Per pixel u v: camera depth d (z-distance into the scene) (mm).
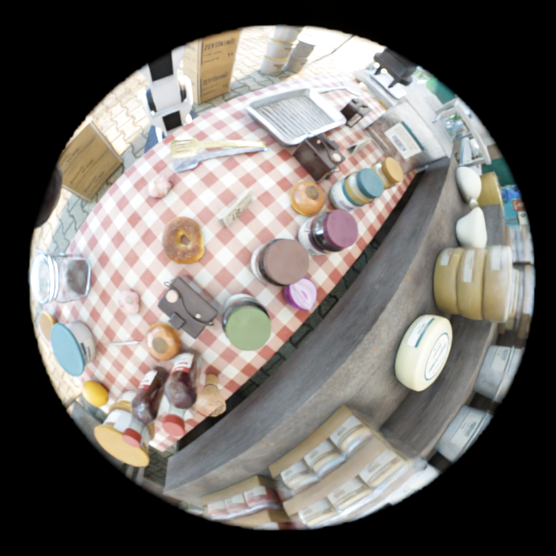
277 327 444
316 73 1234
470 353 289
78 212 733
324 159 371
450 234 404
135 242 337
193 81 701
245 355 424
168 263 365
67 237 709
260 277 347
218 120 369
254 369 431
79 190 602
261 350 435
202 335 393
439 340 284
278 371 413
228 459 244
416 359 277
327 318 443
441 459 238
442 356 300
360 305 385
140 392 241
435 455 271
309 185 411
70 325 233
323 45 1252
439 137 326
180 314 304
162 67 232
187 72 626
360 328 333
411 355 291
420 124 328
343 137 482
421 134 356
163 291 364
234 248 407
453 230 413
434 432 223
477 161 407
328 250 368
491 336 288
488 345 281
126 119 758
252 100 348
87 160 510
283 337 449
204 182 377
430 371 285
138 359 343
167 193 353
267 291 433
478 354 264
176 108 462
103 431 157
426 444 213
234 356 416
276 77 1109
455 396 250
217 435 336
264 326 295
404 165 512
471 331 325
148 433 253
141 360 345
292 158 436
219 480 230
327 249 363
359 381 307
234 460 241
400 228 473
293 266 305
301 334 1275
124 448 169
